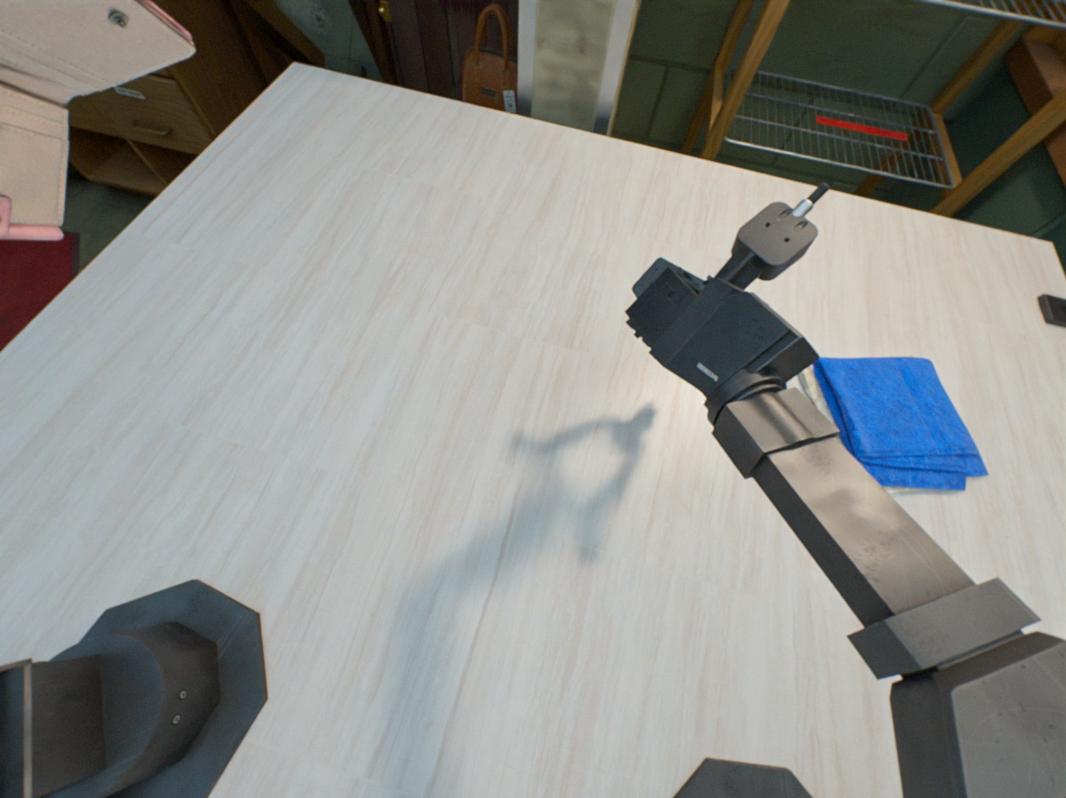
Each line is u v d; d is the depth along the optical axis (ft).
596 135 2.754
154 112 4.242
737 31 3.593
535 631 1.495
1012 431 1.985
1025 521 1.795
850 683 1.490
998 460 1.913
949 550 1.719
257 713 1.329
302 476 1.676
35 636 1.393
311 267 2.131
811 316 2.209
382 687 1.395
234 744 1.283
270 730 1.328
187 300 1.997
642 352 2.040
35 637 1.392
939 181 3.487
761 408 0.713
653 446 1.831
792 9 3.511
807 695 1.465
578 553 1.619
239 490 1.637
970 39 3.420
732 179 2.651
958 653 0.465
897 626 0.485
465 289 2.135
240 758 1.294
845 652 1.532
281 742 1.317
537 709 1.397
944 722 0.427
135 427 1.717
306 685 1.384
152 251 2.108
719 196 2.573
